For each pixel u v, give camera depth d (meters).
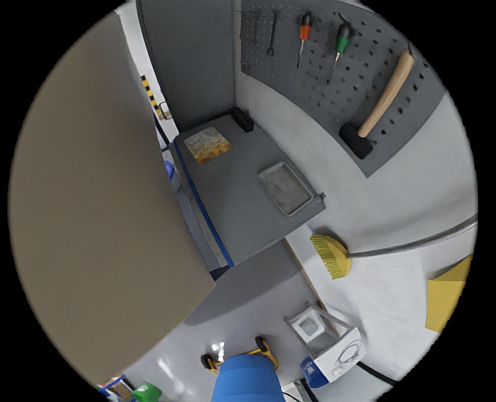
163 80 0.435
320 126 0.380
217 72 0.533
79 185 0.088
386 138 0.188
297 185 0.572
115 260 0.112
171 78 0.448
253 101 0.622
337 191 0.456
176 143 0.679
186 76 0.479
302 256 1.042
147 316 0.106
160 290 0.165
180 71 0.438
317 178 0.529
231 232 0.512
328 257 0.595
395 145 0.173
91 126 0.117
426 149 0.101
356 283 0.504
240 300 1.115
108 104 0.174
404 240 0.227
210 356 0.876
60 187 0.056
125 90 0.295
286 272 1.200
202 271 0.410
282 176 0.588
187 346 0.907
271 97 0.495
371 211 0.337
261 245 0.496
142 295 0.123
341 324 0.534
